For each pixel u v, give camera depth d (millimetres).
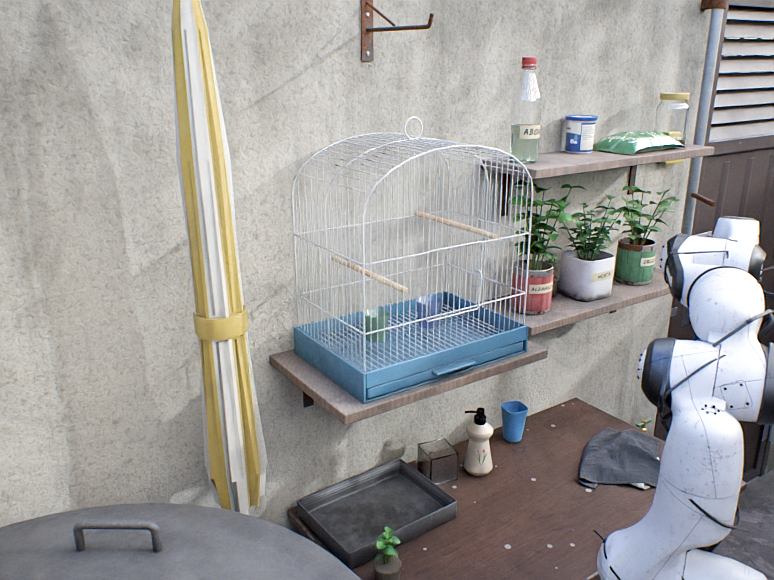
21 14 1068
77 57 1127
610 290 1820
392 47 1453
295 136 1382
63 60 1117
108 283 1252
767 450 3069
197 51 1073
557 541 1504
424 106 1539
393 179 1544
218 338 1211
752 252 1302
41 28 1088
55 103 1127
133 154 1217
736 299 1039
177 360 1367
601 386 2214
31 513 1284
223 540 1106
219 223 1157
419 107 1532
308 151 1407
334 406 1261
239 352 1242
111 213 1222
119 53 1161
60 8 1095
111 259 1243
